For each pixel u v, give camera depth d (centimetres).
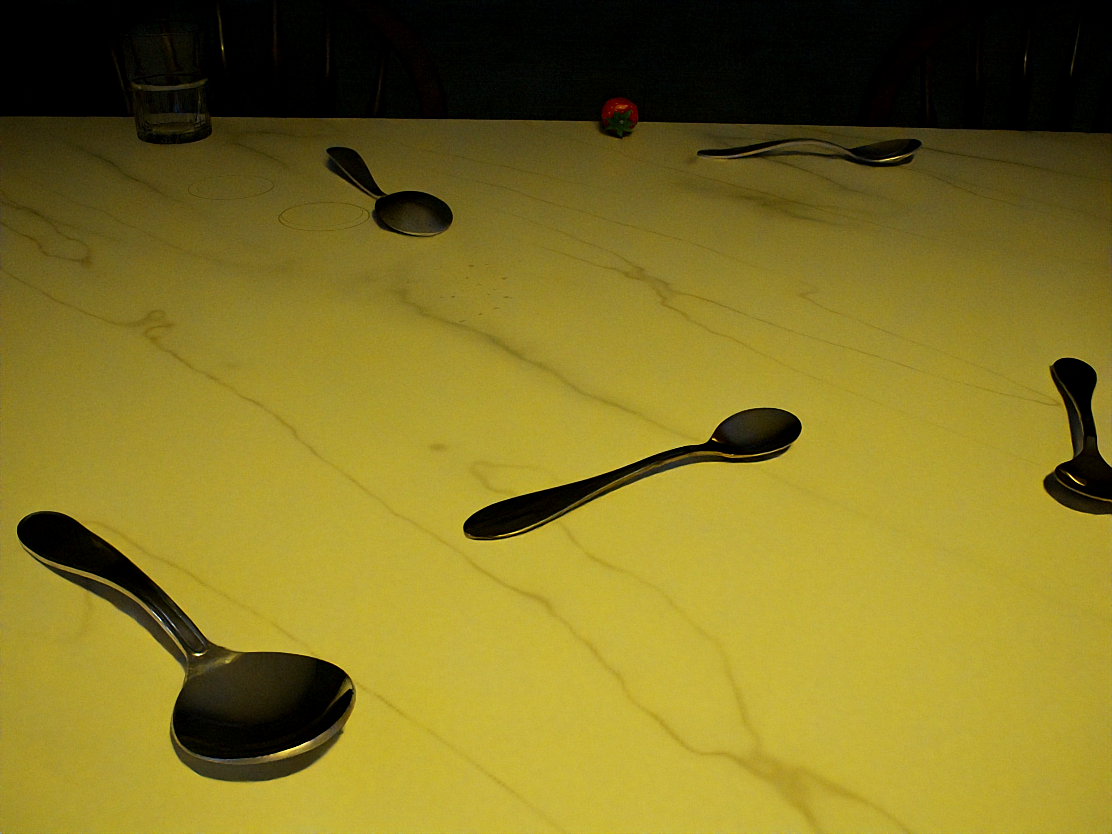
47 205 77.4
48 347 56.6
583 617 38.5
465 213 78.1
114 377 53.8
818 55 215.2
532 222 76.8
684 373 56.1
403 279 66.5
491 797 31.2
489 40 210.0
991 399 54.5
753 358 57.9
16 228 72.9
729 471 47.6
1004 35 215.3
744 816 30.8
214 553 41.1
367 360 56.3
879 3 211.0
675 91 217.0
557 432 50.2
